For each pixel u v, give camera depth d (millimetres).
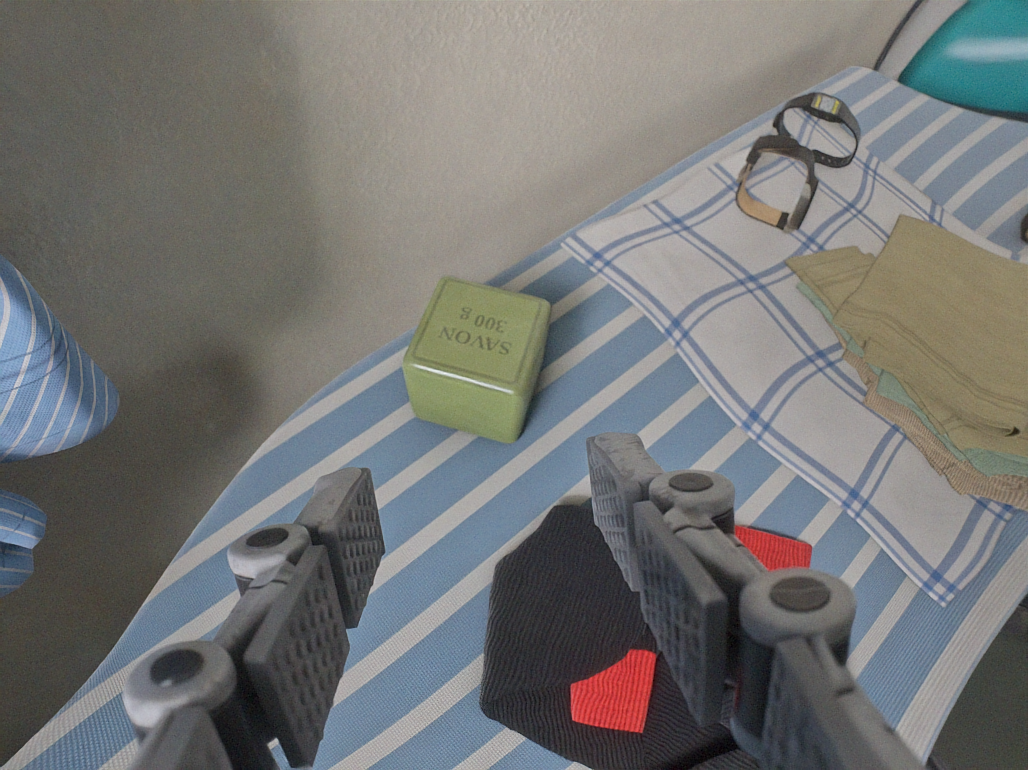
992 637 292
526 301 318
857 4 584
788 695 60
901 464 342
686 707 266
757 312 401
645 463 126
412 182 371
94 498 376
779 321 398
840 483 336
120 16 197
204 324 342
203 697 67
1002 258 394
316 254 362
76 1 189
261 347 389
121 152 234
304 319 397
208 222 295
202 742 62
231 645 82
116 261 272
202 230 296
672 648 91
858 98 562
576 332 389
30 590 394
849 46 653
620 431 352
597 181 514
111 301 285
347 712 269
